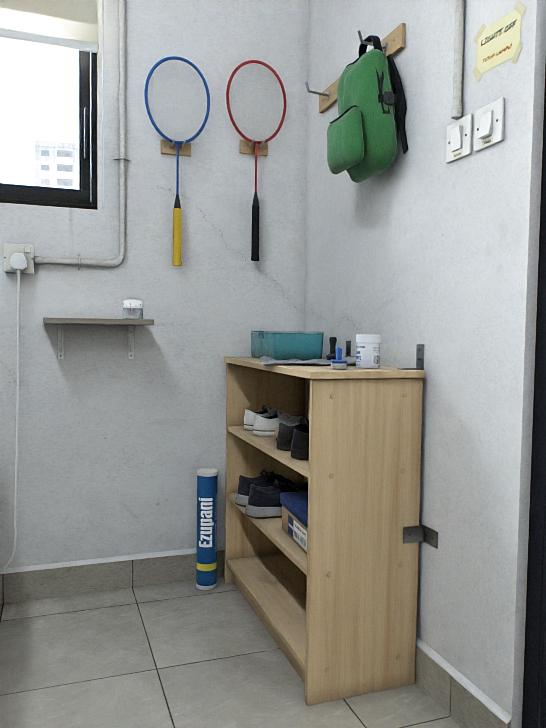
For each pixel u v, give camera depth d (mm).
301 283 2222
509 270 1224
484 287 1295
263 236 2166
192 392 2112
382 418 1456
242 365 1884
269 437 1878
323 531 1421
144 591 2046
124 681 1523
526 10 1176
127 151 1998
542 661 1181
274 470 2151
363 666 1476
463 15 1343
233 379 2084
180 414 2103
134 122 2001
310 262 2172
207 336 2119
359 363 1524
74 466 1997
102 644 1699
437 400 1456
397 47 1590
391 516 1479
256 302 2170
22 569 1956
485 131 1264
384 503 1470
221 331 2134
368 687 1483
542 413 1176
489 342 1281
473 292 1329
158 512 2096
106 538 2043
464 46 1354
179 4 2027
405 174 1583
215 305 2122
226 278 2130
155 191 2035
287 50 2158
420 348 1517
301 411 2172
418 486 1499
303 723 1369
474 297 1326
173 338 2081
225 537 2110
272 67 2143
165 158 2039
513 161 1211
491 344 1275
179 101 2044
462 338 1365
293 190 2193
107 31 1958
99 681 1521
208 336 2120
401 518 1488
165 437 2090
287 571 2014
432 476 1477
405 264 1585
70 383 1979
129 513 2064
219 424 2150
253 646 1699
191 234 2082
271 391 2131
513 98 1211
